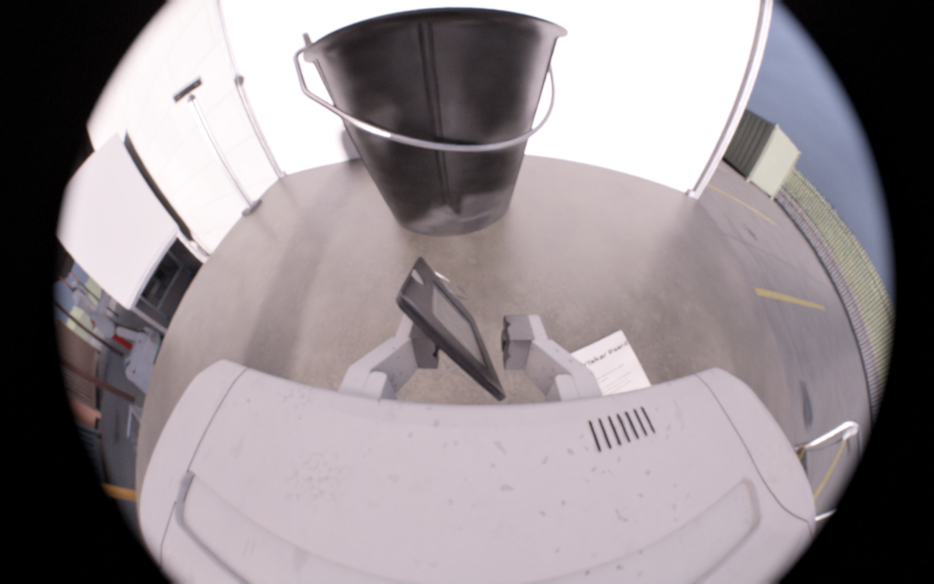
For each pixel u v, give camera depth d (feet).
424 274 0.346
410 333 0.257
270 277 0.935
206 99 0.769
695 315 0.749
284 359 0.687
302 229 1.148
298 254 1.019
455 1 0.646
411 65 0.366
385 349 0.230
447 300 0.386
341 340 0.743
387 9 0.659
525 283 0.871
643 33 0.562
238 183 1.215
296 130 1.404
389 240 1.031
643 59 0.722
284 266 0.975
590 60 0.868
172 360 0.581
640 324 0.748
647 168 1.414
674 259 0.945
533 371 0.263
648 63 0.730
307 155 1.656
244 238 1.188
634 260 0.937
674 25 0.398
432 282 0.358
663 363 0.649
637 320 0.759
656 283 0.857
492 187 0.839
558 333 0.748
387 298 0.845
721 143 0.895
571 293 0.840
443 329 0.234
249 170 1.795
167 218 1.903
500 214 1.060
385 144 0.602
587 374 0.202
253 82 0.853
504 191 0.919
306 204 1.326
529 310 0.803
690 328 0.716
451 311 0.352
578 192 1.261
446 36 0.307
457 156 0.651
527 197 1.210
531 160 1.516
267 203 1.461
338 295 0.858
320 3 0.482
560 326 0.763
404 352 0.245
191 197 1.958
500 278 0.887
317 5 0.488
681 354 0.658
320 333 0.758
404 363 0.250
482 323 0.779
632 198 1.266
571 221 1.090
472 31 0.304
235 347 0.696
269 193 1.591
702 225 1.157
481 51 0.358
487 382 0.233
